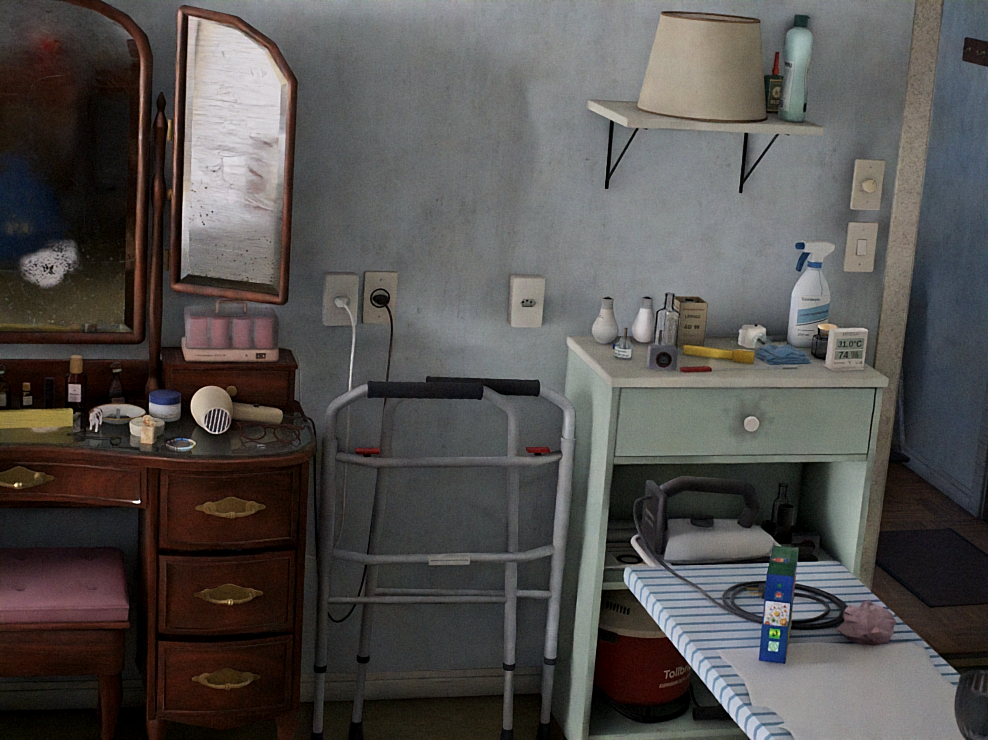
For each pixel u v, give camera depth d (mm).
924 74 4236
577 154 4109
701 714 4194
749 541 2981
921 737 2347
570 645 4185
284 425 3724
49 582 3718
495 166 4073
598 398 3984
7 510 4027
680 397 3930
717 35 3823
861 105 4233
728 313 4297
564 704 4230
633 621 4144
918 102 4251
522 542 4333
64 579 3736
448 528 4281
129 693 4196
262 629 3772
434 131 4020
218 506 3666
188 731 4116
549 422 4267
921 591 5251
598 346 4121
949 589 5279
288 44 3896
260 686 3805
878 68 4218
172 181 3847
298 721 3886
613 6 4036
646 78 3935
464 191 4072
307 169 3978
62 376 3946
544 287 4139
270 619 3775
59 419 3726
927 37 4213
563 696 4238
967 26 6010
